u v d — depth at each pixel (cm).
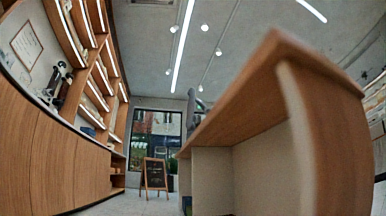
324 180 13.6
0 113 19.6
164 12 215.7
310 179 14.7
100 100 190.0
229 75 387.5
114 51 201.6
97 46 148.0
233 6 203.5
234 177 93.1
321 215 11.1
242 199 77.4
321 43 238.4
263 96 36.3
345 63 253.1
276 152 58.1
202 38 274.8
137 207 165.8
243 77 31.1
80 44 122.5
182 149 114.6
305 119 18.2
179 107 496.5
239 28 247.1
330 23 178.9
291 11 189.0
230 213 82.0
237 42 280.9
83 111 150.1
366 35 146.1
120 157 292.8
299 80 20.6
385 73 109.8
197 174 90.5
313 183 14.0
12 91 28.3
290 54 21.8
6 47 25.3
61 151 77.3
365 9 88.0
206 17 228.4
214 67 358.5
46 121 61.1
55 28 75.0
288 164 49.2
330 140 17.2
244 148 86.7
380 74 123.9
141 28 242.8
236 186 88.1
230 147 103.3
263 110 44.7
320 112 18.9
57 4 54.9
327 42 229.3
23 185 28.1
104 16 137.5
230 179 93.1
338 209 12.0
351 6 110.9
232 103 40.0
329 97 22.6
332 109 20.8
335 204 12.0
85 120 177.9
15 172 24.7
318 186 13.1
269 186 57.5
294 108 20.5
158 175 265.9
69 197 74.5
